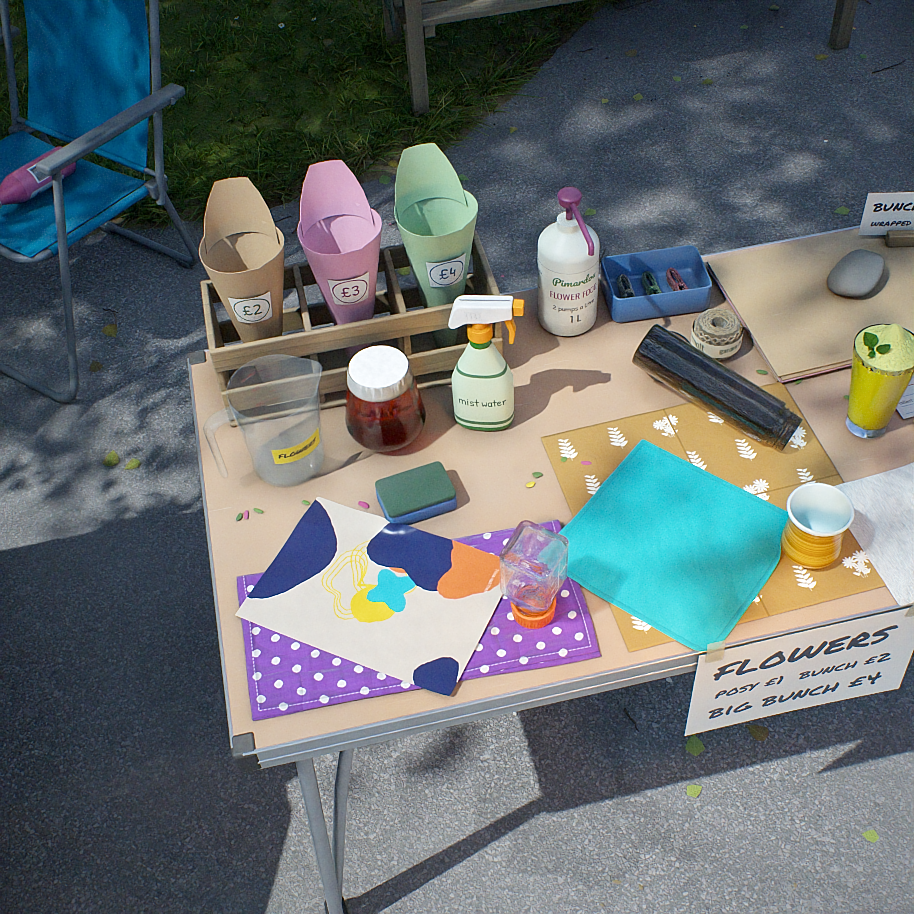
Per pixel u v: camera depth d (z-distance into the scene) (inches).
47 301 118.59
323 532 63.78
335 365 71.28
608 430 67.32
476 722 86.85
